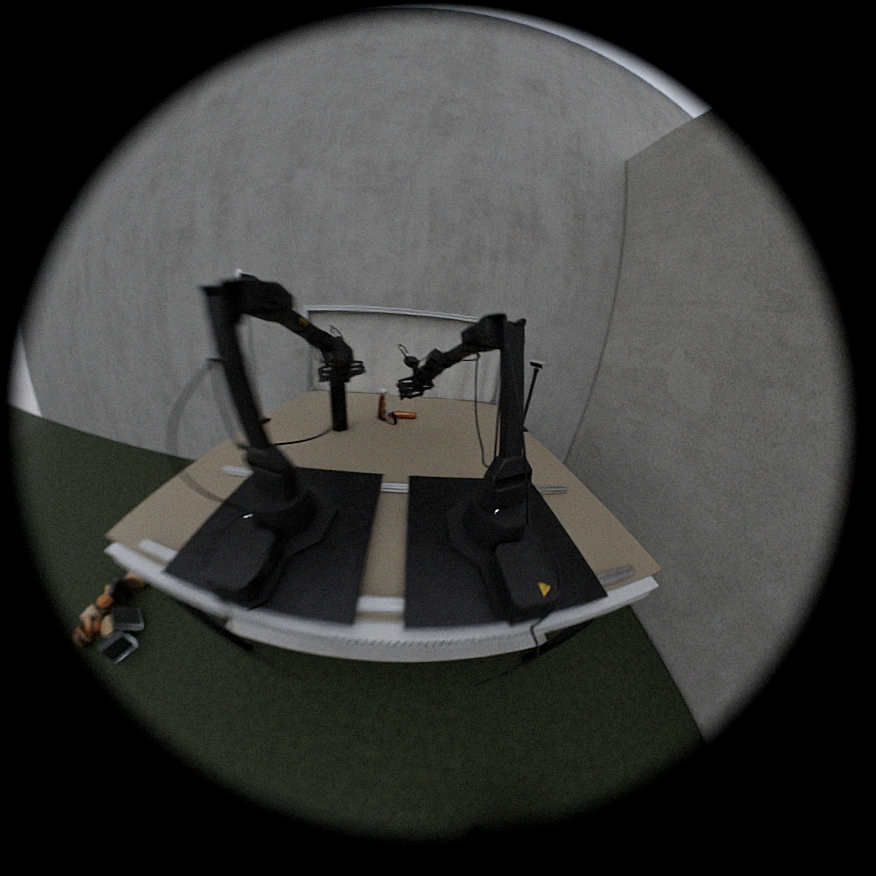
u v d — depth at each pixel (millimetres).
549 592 256
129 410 1367
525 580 276
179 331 1153
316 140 728
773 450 340
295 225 981
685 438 765
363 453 715
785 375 287
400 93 601
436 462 712
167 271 937
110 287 822
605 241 1050
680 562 659
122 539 217
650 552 847
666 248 735
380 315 1222
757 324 373
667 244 720
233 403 262
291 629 226
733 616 311
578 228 1028
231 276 1059
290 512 332
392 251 1104
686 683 330
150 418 1430
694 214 492
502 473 354
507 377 344
